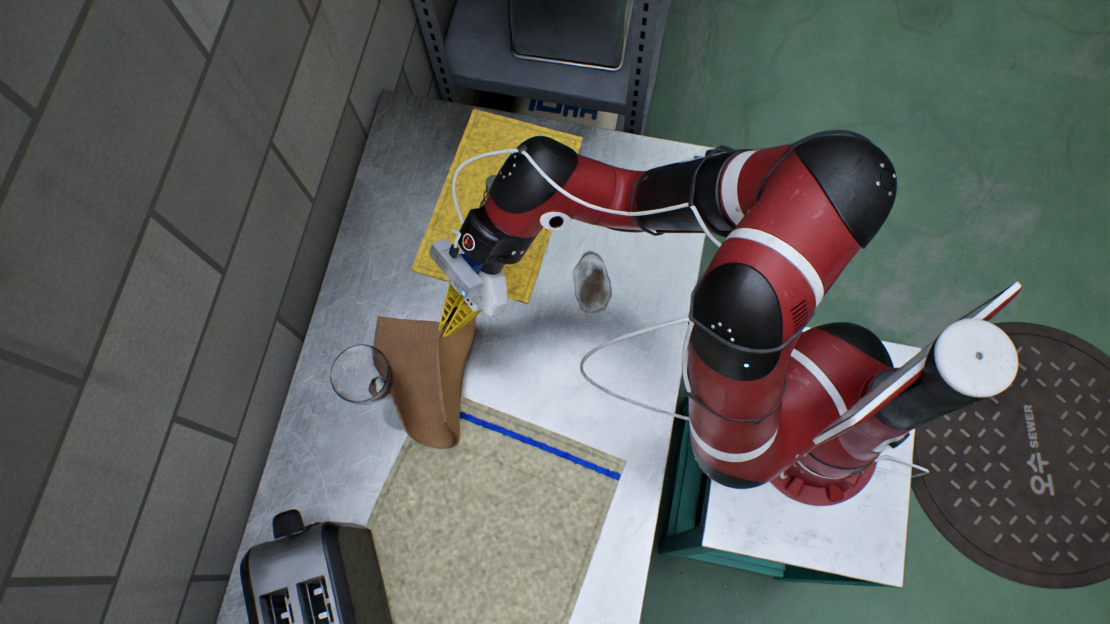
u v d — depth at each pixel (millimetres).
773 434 952
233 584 1272
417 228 1447
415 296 1408
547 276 1415
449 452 1323
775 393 823
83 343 844
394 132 1505
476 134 1496
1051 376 2251
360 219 1454
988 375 826
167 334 995
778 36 2598
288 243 1286
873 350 1097
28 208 734
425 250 1430
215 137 1017
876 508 1380
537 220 1085
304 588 1125
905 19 2608
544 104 2298
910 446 1410
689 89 2546
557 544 1277
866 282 2345
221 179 1050
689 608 2091
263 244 1202
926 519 2146
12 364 751
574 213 1095
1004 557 2111
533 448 1322
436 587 1260
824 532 1370
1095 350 2270
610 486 1302
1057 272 2343
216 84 997
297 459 1328
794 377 1062
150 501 1030
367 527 1289
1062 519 2137
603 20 1674
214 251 1068
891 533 1367
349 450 1331
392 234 1444
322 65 1284
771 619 2080
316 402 1356
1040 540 2122
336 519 1299
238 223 1116
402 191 1469
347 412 1350
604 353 1372
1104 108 2498
